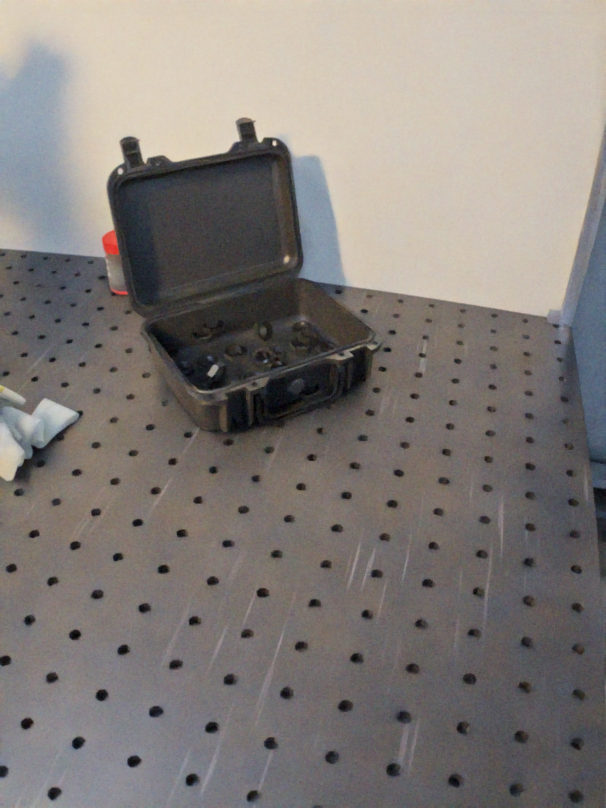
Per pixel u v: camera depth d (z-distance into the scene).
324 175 0.985
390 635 0.585
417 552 0.663
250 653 0.568
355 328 0.892
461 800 0.458
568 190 0.899
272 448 0.787
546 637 0.578
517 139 0.873
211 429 0.798
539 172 0.894
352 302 1.057
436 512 0.716
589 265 1.151
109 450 0.775
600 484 1.352
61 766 0.472
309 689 0.541
